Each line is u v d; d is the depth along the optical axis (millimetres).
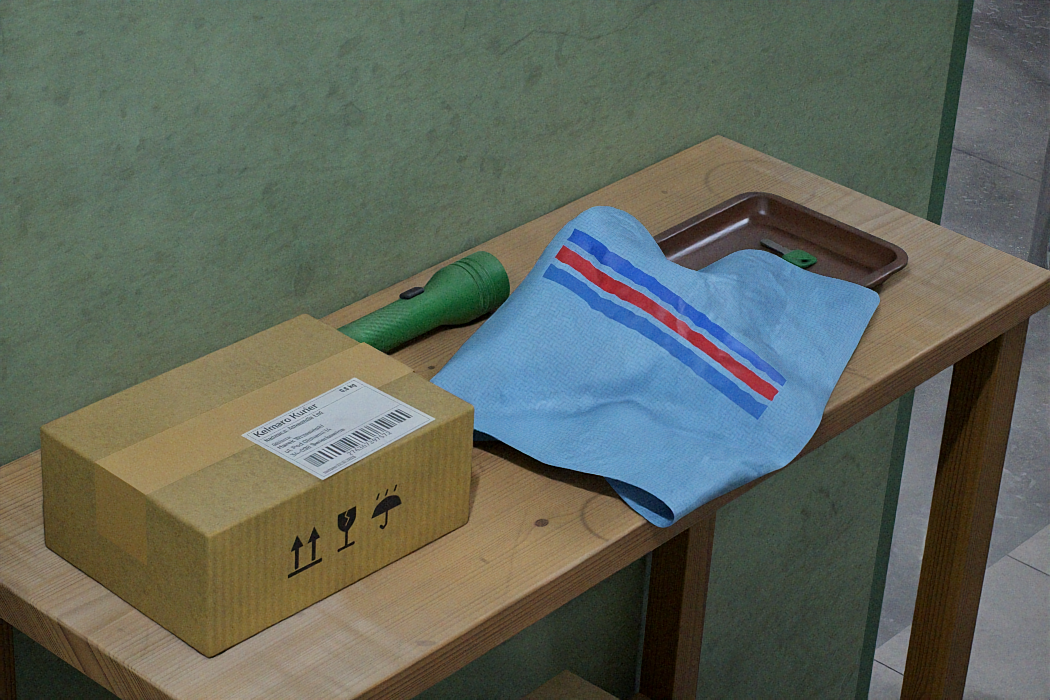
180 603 1547
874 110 2421
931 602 2179
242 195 1802
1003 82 4510
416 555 1654
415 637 1578
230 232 1807
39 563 1623
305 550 1573
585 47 2041
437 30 1895
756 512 2541
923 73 2465
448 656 1585
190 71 1718
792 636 2701
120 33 1657
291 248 1863
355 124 1865
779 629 2673
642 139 2149
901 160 2496
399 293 1950
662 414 1789
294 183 1839
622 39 2074
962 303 1986
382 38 1852
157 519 1534
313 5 1784
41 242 1673
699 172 2158
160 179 1735
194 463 1566
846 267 2020
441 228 1988
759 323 1863
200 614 1535
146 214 1737
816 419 1804
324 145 1848
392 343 1857
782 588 2643
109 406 1617
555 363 1786
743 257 1932
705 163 2174
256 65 1764
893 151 2477
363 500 1596
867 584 2791
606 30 2053
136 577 1572
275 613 1575
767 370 1805
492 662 2277
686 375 1787
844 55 2343
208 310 1820
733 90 2225
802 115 2327
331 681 1536
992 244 3973
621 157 2135
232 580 1533
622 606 2412
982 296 1998
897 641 3068
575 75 2045
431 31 1891
